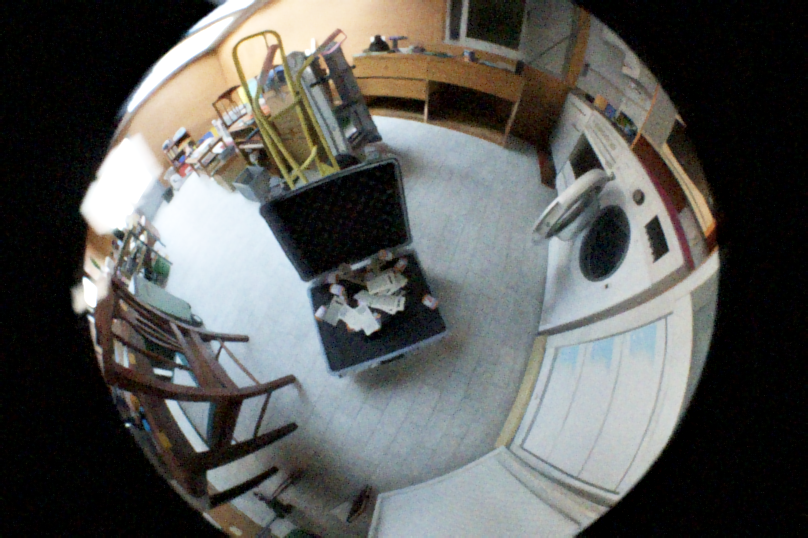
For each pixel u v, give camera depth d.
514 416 0.644
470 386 0.781
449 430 0.695
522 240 1.090
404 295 0.810
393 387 0.792
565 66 0.629
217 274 1.034
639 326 0.251
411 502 0.360
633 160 0.286
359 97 1.060
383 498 0.423
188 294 0.966
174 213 1.452
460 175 1.319
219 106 1.909
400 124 1.668
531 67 0.858
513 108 1.195
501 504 0.209
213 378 0.396
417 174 1.320
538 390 0.626
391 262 0.871
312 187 0.584
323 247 0.756
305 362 0.833
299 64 0.569
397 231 0.823
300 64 0.565
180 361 0.369
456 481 0.423
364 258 0.847
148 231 0.862
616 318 0.365
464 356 0.841
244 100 1.797
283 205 0.570
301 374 0.807
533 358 0.765
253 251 1.097
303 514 0.381
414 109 1.761
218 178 1.209
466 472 0.460
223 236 1.171
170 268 1.075
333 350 0.721
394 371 0.823
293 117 0.933
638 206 0.300
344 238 0.747
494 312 0.920
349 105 1.022
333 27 0.945
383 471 0.603
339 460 0.622
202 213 1.330
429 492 0.402
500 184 1.290
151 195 1.335
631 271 0.329
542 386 0.615
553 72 0.766
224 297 0.964
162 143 1.051
